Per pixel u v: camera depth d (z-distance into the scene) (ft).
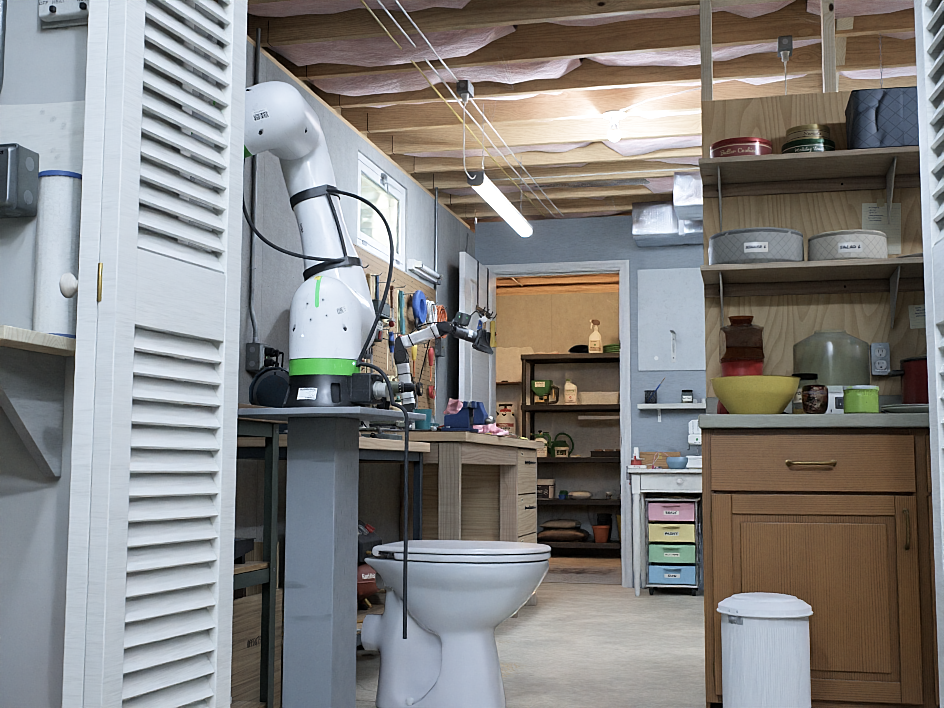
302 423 7.034
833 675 10.354
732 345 12.691
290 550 6.980
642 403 24.546
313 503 6.955
